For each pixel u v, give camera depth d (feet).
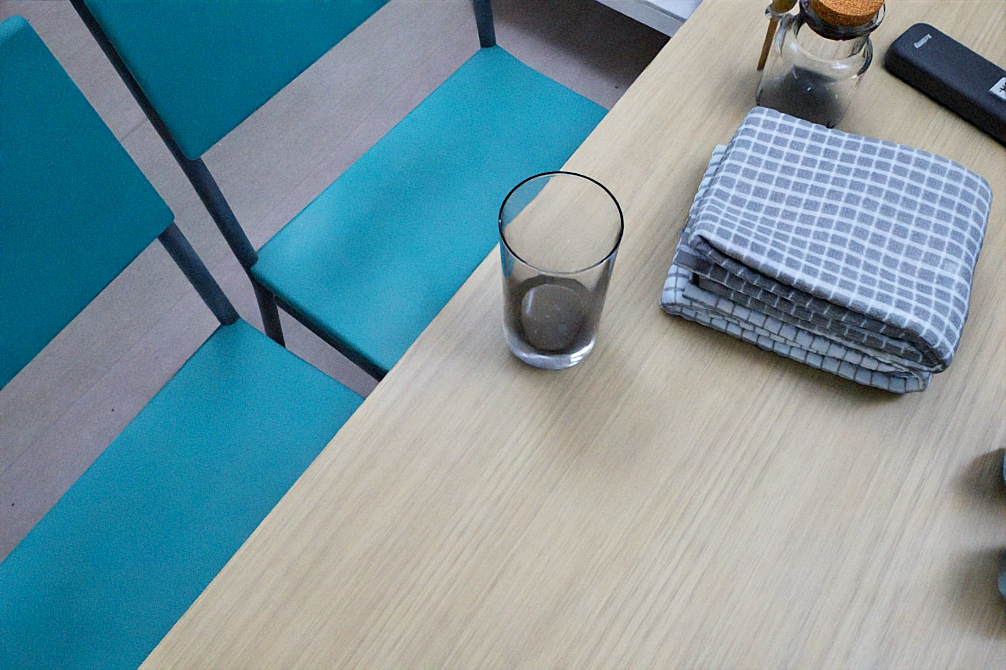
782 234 1.656
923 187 1.703
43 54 1.903
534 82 3.448
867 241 1.646
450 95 3.392
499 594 1.537
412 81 5.420
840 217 1.674
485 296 1.840
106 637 2.412
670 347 1.780
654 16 4.742
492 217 3.116
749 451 1.669
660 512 1.610
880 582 1.546
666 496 1.625
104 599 2.464
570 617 1.518
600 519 1.603
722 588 1.542
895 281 1.598
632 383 1.740
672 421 1.699
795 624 1.511
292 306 2.990
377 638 1.500
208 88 2.409
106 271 2.252
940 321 1.543
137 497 2.614
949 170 1.720
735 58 2.184
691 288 1.731
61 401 4.347
